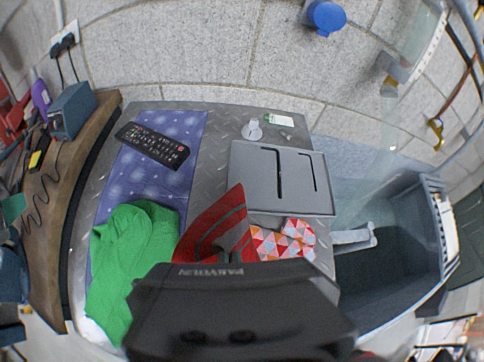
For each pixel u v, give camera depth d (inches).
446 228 15.71
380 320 10.92
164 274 2.85
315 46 10.99
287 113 17.13
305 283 2.79
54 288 4.42
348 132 19.99
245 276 3.00
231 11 8.57
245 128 14.01
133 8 6.32
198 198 11.18
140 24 8.05
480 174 21.04
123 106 15.45
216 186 11.83
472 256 18.74
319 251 10.70
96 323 5.28
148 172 11.38
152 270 2.93
